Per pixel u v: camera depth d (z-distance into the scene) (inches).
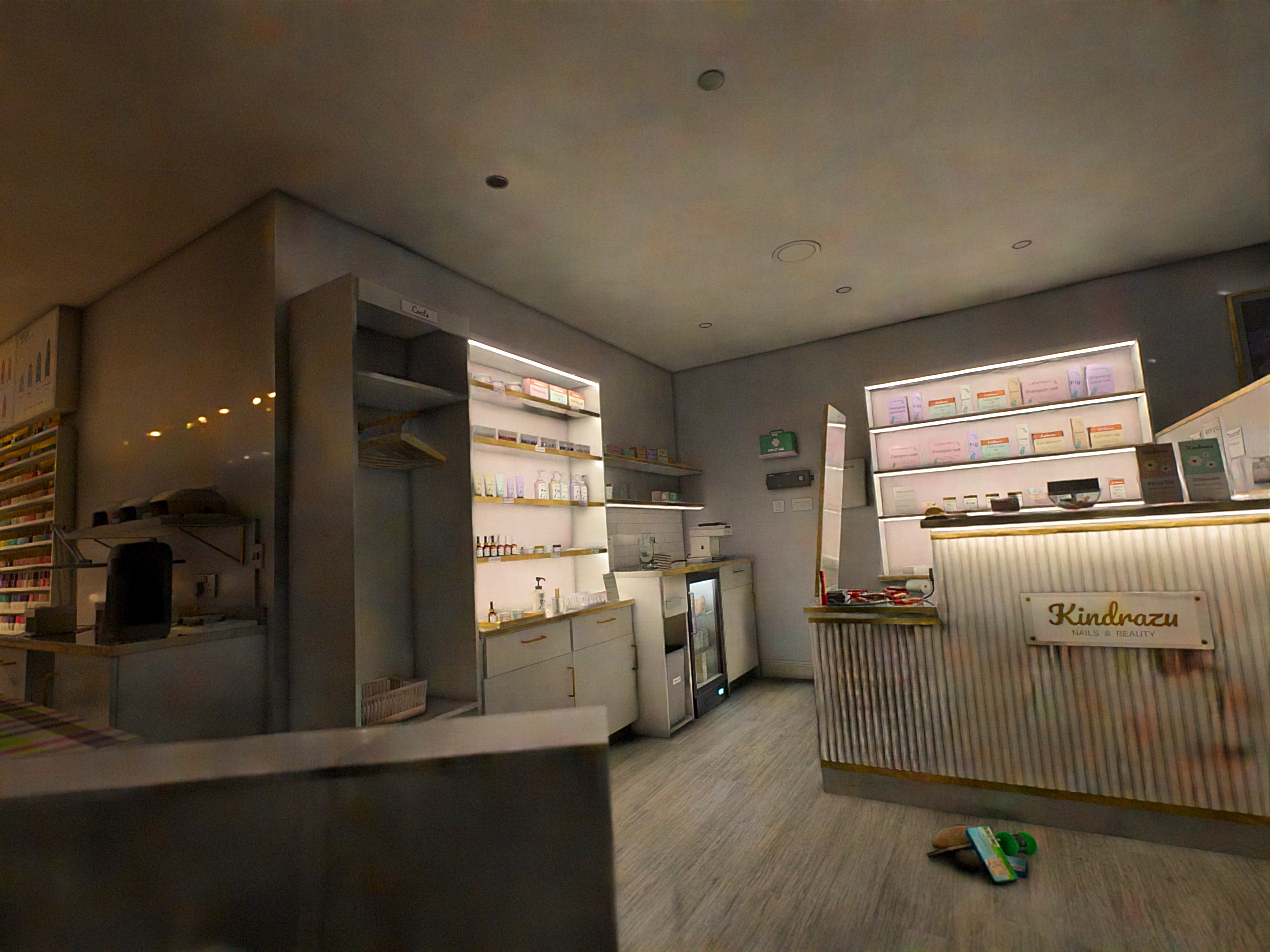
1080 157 93.35
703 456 191.42
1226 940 57.75
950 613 88.24
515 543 113.72
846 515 168.08
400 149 81.82
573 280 125.47
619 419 166.96
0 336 135.87
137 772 32.94
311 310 85.45
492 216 99.60
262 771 30.77
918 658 90.14
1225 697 72.79
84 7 58.58
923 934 61.25
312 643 80.55
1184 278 134.28
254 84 69.24
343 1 59.64
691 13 63.47
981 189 100.63
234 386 91.20
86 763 36.99
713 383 191.20
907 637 91.11
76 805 29.46
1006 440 145.08
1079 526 81.23
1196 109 83.78
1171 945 57.54
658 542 177.80
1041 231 116.74
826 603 96.87
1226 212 113.76
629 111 77.32
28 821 29.16
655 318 149.76
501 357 117.66
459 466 97.56
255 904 29.05
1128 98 80.70
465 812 30.66
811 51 69.48
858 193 99.53
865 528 165.32
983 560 86.49
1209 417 98.05
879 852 77.21
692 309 145.38
